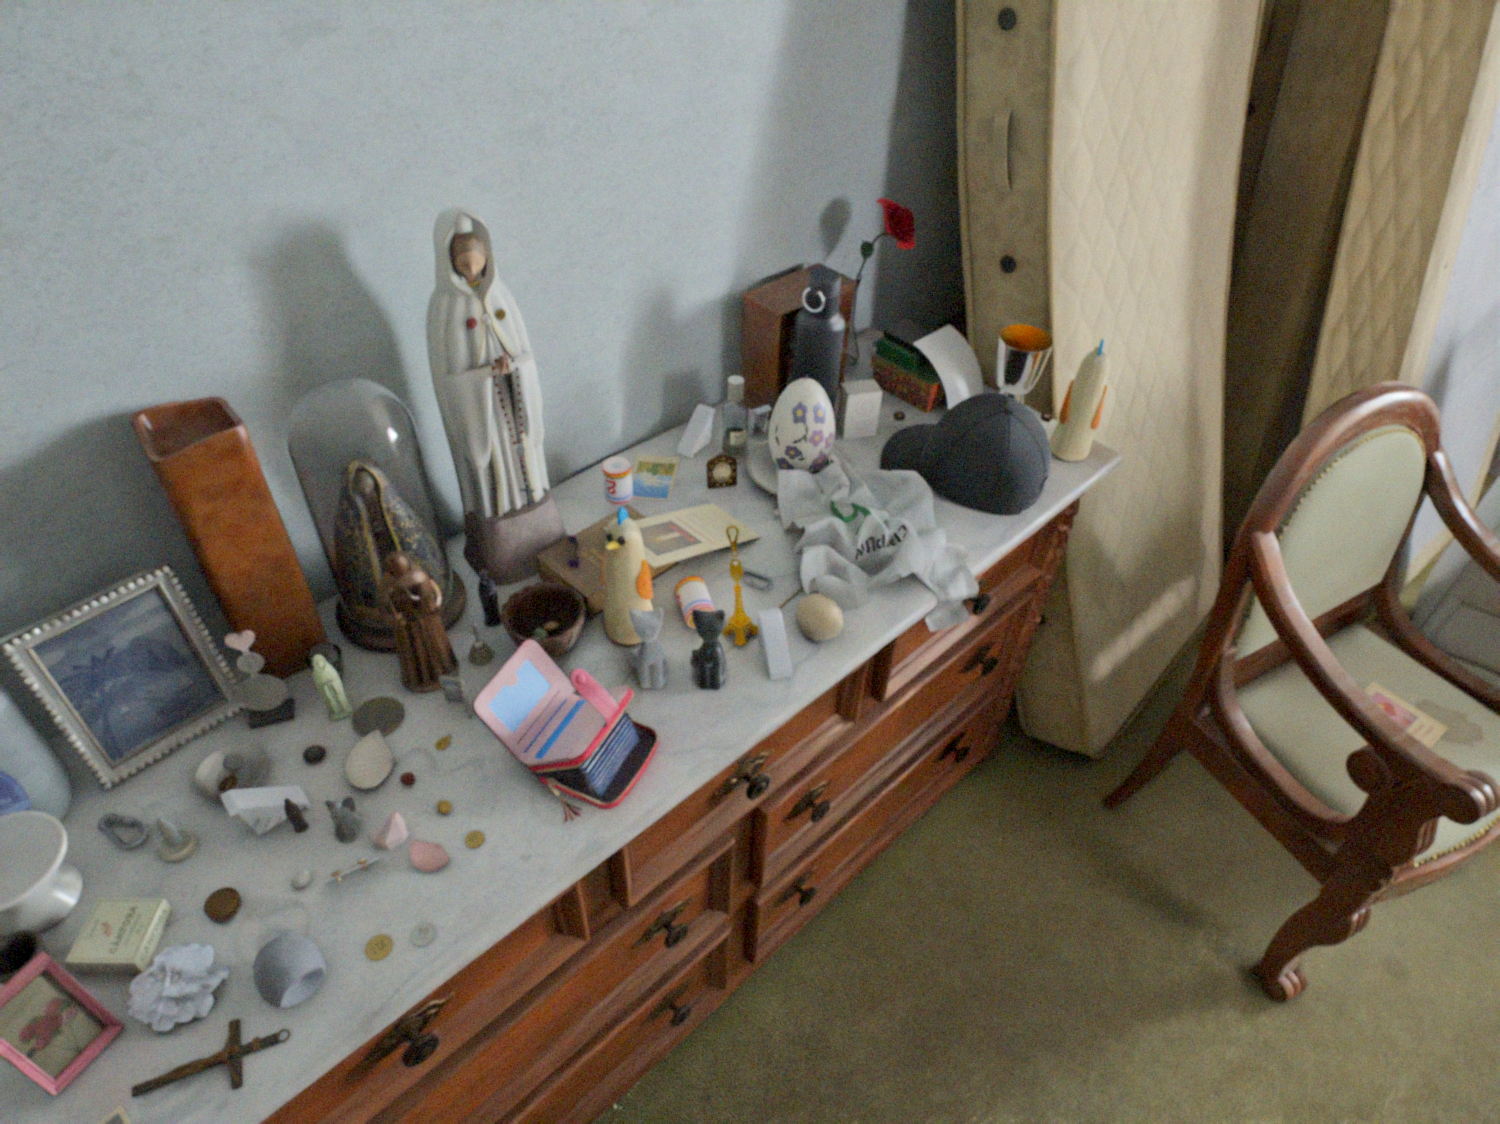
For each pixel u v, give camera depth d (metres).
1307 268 2.070
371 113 0.971
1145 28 1.424
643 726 1.083
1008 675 1.827
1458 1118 1.557
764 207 1.441
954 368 1.555
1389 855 1.395
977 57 1.390
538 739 1.043
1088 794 1.997
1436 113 1.626
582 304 1.292
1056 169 1.404
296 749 1.052
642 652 1.101
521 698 1.039
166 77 0.834
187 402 0.958
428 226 1.078
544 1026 1.198
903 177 1.642
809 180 1.480
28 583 0.974
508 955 1.037
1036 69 1.335
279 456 1.096
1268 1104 1.564
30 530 0.949
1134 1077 1.589
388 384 1.147
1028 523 1.380
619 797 1.008
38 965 0.761
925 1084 1.571
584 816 1.003
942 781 1.886
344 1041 0.831
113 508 0.995
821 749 1.317
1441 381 2.004
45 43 0.765
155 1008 0.828
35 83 0.774
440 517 1.312
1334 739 1.607
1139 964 1.732
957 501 1.391
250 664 1.037
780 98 1.350
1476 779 1.273
